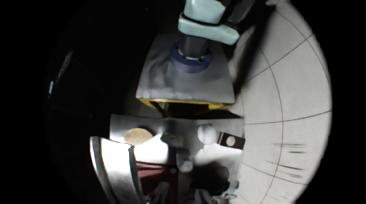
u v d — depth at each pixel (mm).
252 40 232
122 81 1075
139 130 245
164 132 270
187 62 263
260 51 210
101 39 1218
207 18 118
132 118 274
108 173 66
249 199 126
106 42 1209
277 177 82
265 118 218
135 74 1132
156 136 275
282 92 146
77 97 797
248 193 156
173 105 1115
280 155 115
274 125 173
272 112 188
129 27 1418
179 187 234
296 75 82
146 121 281
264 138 206
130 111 1006
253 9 125
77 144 470
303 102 67
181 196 220
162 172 233
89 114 763
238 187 233
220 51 367
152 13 1741
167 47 323
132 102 1037
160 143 271
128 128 263
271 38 132
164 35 344
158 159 255
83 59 980
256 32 190
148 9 1719
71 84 761
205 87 301
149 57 299
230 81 328
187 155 217
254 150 239
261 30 159
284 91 138
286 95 131
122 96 1029
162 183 70
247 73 314
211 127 255
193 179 251
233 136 272
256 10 114
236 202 177
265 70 209
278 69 149
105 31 1028
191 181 248
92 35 1232
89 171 411
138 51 1238
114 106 975
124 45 1238
